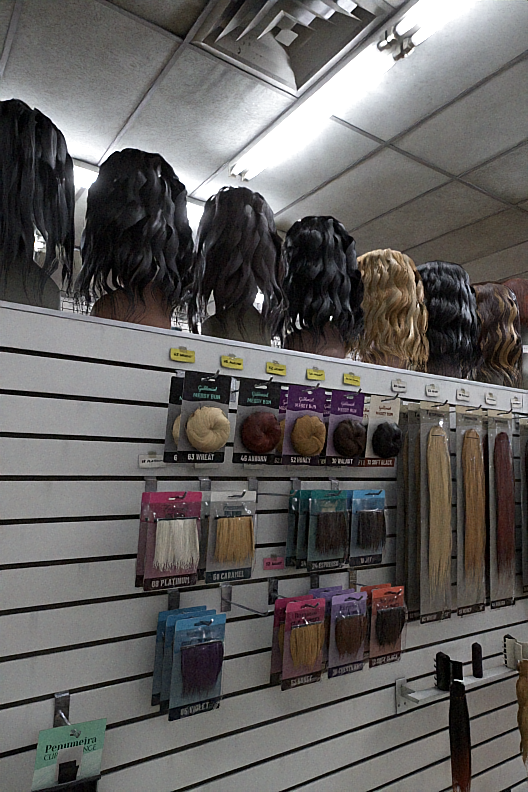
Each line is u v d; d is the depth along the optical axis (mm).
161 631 1041
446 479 1414
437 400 1637
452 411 1560
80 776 909
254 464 1241
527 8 2105
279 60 2364
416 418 1450
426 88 2535
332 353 1578
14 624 940
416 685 1474
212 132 2896
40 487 982
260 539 1237
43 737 880
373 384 1490
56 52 2362
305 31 2214
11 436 975
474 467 1481
